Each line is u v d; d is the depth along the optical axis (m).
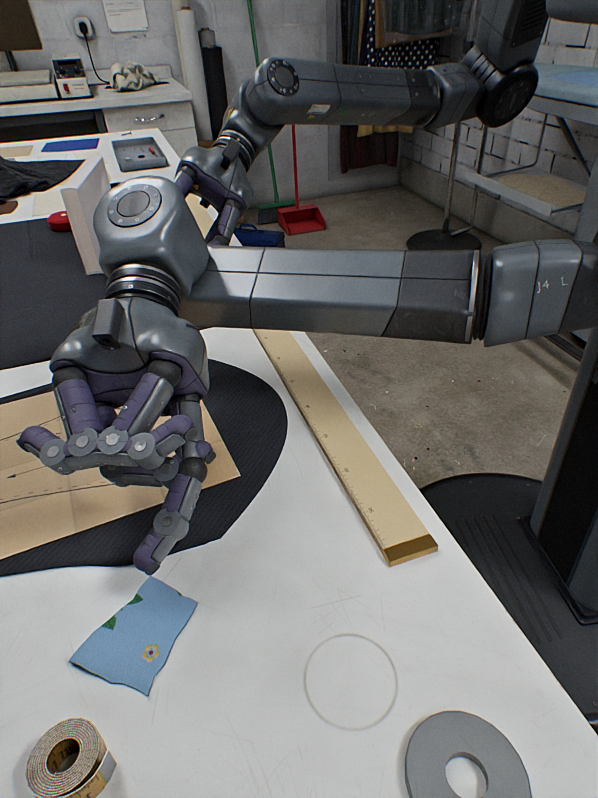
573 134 2.581
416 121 0.903
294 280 0.493
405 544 0.418
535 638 1.024
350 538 0.434
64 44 3.066
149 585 0.406
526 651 0.357
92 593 0.405
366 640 0.367
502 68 0.880
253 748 0.319
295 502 0.466
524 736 0.319
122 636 0.374
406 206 3.777
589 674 0.972
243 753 0.317
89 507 0.468
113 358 0.400
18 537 0.446
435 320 0.462
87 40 3.088
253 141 0.801
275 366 0.624
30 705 0.345
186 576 0.413
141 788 0.307
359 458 0.496
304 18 3.373
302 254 0.505
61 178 1.301
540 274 0.421
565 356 2.227
